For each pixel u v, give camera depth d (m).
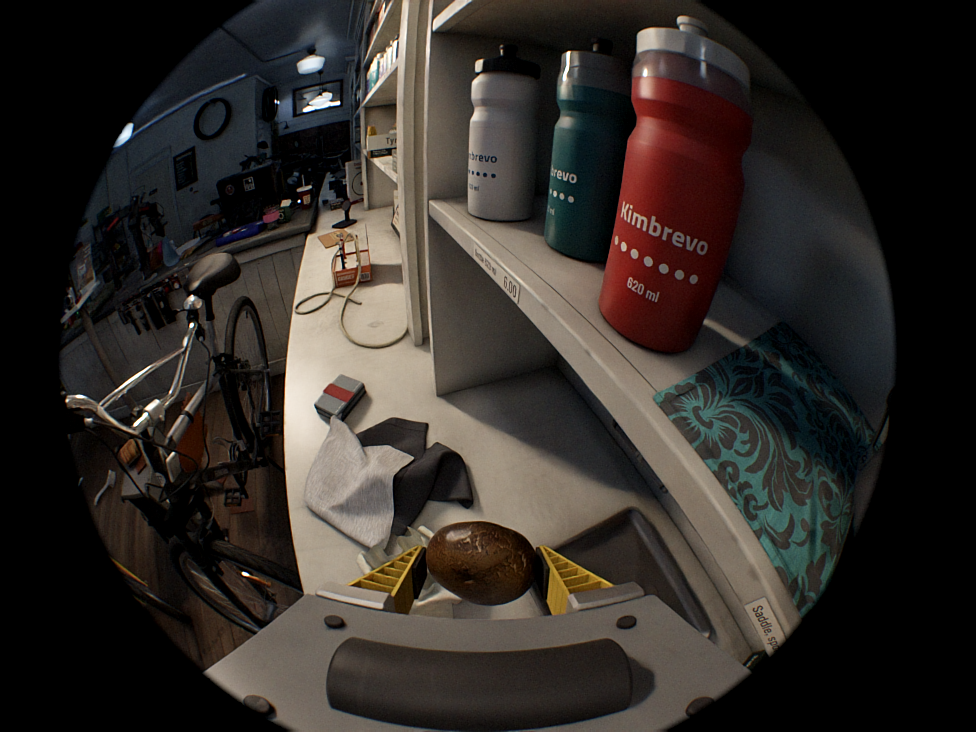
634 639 0.051
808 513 0.077
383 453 0.503
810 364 0.169
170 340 1.285
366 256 1.022
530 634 0.064
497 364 0.651
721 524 0.093
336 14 1.479
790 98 0.096
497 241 0.284
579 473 0.517
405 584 0.113
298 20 1.313
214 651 0.467
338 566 0.371
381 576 0.112
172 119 1.950
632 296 0.163
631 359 0.168
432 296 0.500
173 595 0.582
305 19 1.352
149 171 2.246
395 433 0.559
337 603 0.074
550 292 0.217
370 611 0.073
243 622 0.578
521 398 0.646
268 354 1.693
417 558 0.140
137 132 1.586
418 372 0.691
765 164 0.180
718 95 0.072
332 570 0.364
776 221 0.198
